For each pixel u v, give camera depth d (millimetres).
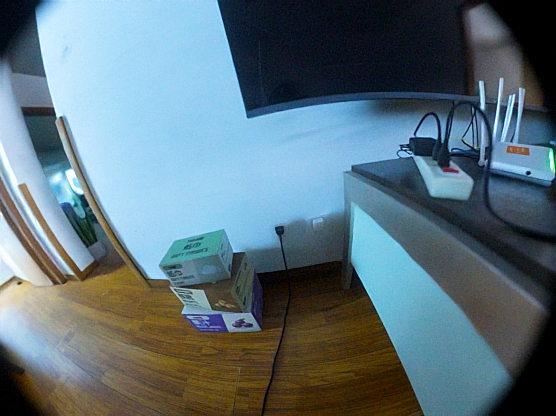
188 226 586
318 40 240
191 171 489
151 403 269
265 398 290
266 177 490
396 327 228
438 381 101
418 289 178
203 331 521
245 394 308
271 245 606
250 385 331
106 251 1456
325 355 371
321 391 281
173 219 575
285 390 304
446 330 114
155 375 358
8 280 1127
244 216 554
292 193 509
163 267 399
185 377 360
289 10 210
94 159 467
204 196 527
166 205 549
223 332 514
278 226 560
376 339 359
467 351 77
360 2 181
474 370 62
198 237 499
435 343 126
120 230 623
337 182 485
